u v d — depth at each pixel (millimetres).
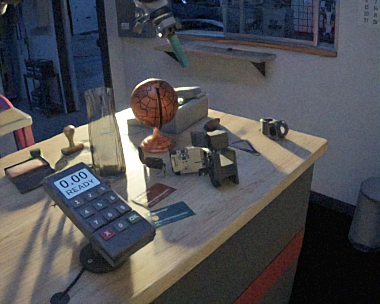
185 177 802
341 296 1562
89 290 503
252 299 942
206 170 754
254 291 932
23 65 4702
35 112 4370
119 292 500
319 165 2188
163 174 819
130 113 1216
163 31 968
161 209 691
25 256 570
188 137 1006
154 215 673
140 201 719
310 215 2185
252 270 877
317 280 1680
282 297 1190
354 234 1874
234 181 749
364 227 1792
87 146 981
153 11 949
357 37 1712
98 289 505
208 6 9275
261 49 2157
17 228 643
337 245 1906
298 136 984
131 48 2984
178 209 689
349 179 2072
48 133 3664
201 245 592
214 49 2293
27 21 3850
